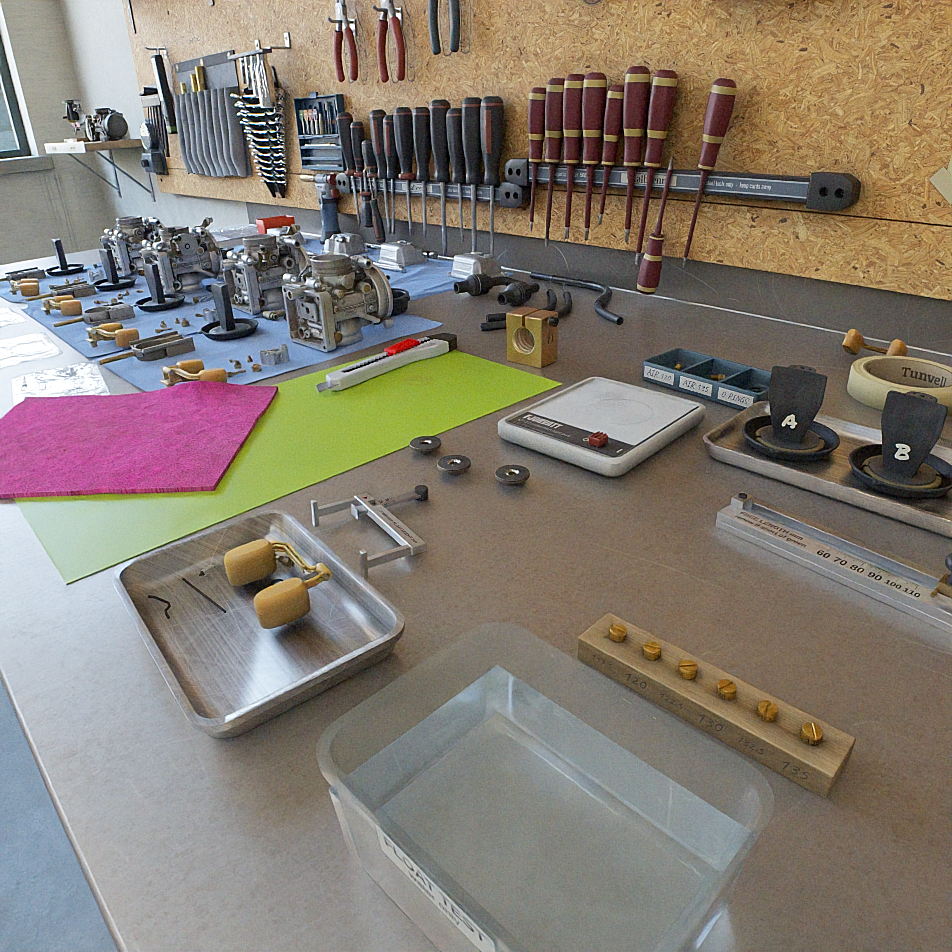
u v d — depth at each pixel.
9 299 1.130
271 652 0.353
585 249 1.037
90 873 0.249
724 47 0.769
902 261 0.714
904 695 0.312
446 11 1.049
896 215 0.702
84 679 0.340
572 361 0.739
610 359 0.741
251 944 0.226
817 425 0.546
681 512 0.463
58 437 0.600
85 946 1.054
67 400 0.678
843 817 0.260
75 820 0.269
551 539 0.440
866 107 0.687
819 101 0.717
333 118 1.349
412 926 0.231
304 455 0.557
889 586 0.367
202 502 0.495
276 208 1.670
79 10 2.247
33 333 0.932
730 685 0.299
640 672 0.316
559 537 0.441
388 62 1.184
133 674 0.343
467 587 0.399
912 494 0.453
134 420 0.626
